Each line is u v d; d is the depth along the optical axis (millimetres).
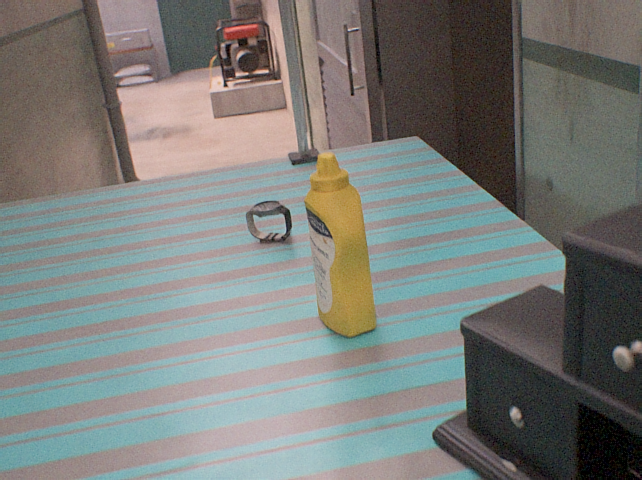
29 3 2912
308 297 868
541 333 510
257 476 581
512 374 511
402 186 1211
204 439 634
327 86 2984
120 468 611
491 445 550
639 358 403
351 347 748
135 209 1271
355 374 701
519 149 1096
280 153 5059
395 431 612
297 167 1393
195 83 8486
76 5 3837
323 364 724
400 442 598
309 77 4079
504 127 2290
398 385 675
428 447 588
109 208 1295
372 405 650
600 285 418
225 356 762
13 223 1281
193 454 616
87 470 614
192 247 1067
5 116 2389
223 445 623
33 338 855
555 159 987
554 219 1023
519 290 819
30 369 787
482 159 2317
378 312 812
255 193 1273
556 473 499
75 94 3471
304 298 866
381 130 2079
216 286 929
